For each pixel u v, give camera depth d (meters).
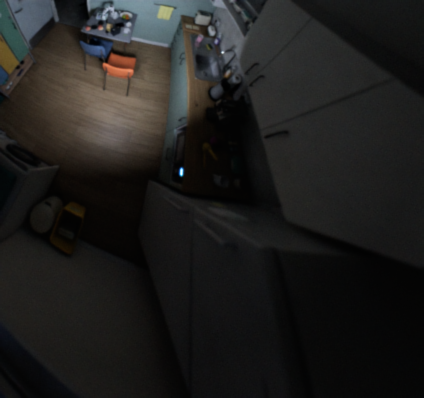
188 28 2.033
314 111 0.245
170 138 1.246
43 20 3.101
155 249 0.370
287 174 0.233
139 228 0.650
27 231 0.507
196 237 0.249
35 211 0.628
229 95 1.134
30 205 0.660
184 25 2.111
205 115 1.025
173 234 0.349
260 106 0.527
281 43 0.503
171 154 1.036
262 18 0.699
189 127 0.964
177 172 0.786
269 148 0.359
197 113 1.057
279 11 0.548
